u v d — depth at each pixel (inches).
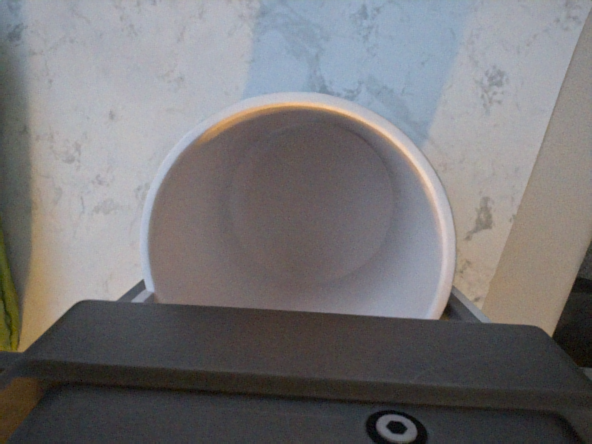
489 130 8.30
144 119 8.87
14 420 2.92
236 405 2.69
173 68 8.61
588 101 8.07
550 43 7.89
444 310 5.22
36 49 8.77
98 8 8.50
